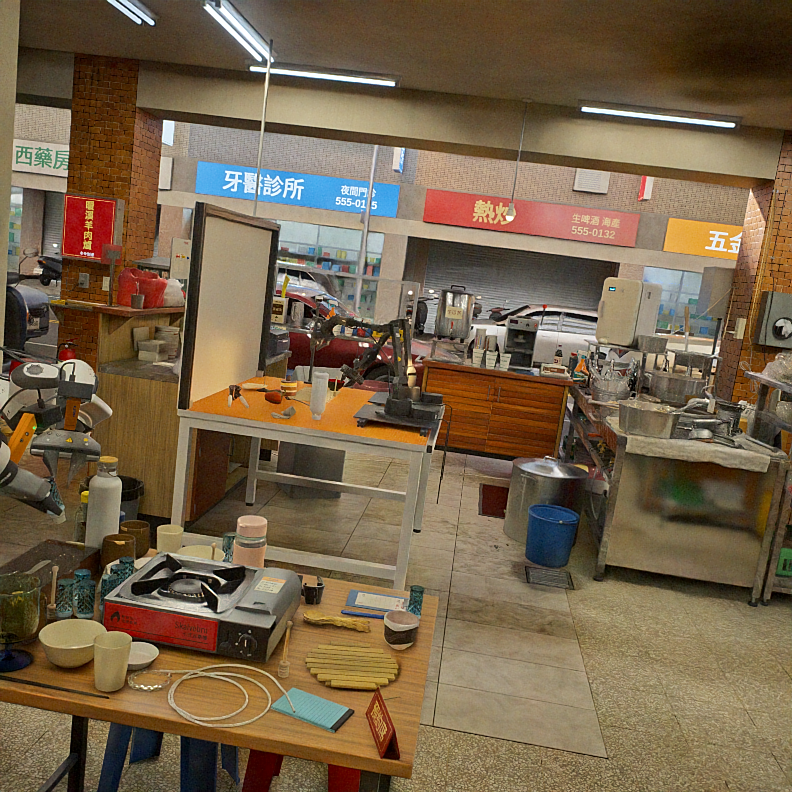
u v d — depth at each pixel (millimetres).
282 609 1617
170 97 6674
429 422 3723
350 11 4680
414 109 6463
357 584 1974
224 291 3888
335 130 6627
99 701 1338
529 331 6637
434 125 6463
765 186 6427
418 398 4256
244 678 1470
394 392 3766
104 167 6827
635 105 6015
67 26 5881
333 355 9620
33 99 7077
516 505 4814
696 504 4213
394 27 4876
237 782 2288
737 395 6501
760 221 6428
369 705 1402
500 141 6423
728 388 6615
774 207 6200
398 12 4585
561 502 4702
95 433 4149
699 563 4256
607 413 4740
